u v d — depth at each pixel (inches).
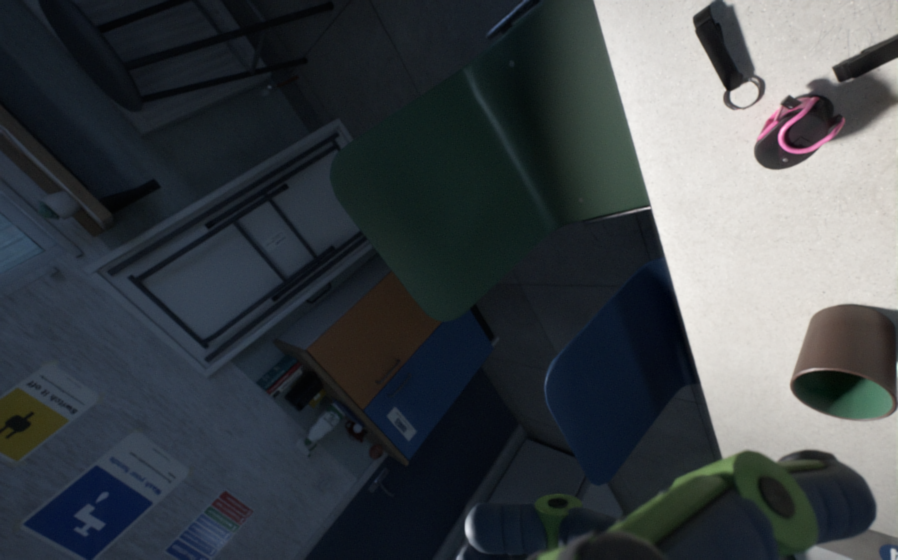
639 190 29.16
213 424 68.92
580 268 62.98
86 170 57.37
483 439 113.50
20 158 52.69
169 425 64.79
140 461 62.44
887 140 11.16
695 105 13.40
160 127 60.40
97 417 58.98
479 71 30.35
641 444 87.78
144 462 62.77
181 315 64.31
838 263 13.97
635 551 2.10
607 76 25.32
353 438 86.55
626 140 27.33
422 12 49.84
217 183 68.19
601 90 26.15
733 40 11.72
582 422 31.49
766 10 10.90
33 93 53.70
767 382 19.28
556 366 28.40
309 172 73.27
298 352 63.68
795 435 20.44
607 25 13.40
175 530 65.77
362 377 70.27
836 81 11.00
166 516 64.91
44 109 54.42
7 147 51.90
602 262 59.37
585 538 2.13
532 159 32.99
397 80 59.90
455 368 84.69
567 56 26.05
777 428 20.87
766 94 12.09
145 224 61.97
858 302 14.42
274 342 73.57
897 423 16.63
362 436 80.26
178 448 65.69
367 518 89.54
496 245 33.64
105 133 58.59
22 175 53.27
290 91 75.19
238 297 68.79
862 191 12.25
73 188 46.78
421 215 30.26
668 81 13.41
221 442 69.81
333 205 76.49
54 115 55.07
